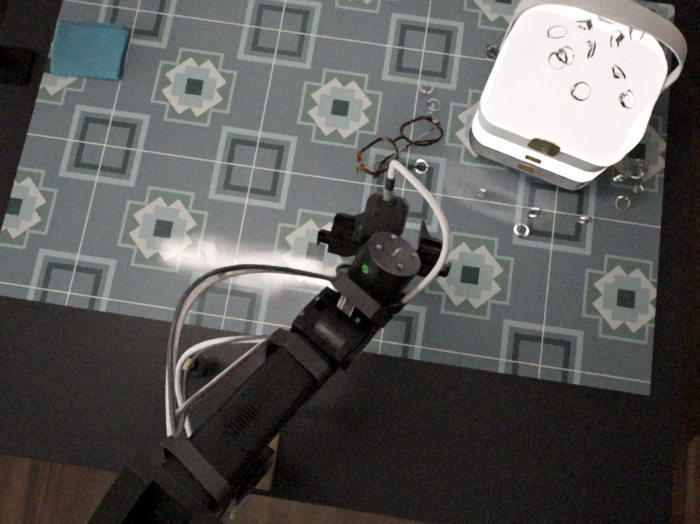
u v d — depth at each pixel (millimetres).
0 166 951
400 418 883
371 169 951
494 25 997
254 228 933
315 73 980
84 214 936
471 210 939
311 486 865
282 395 543
